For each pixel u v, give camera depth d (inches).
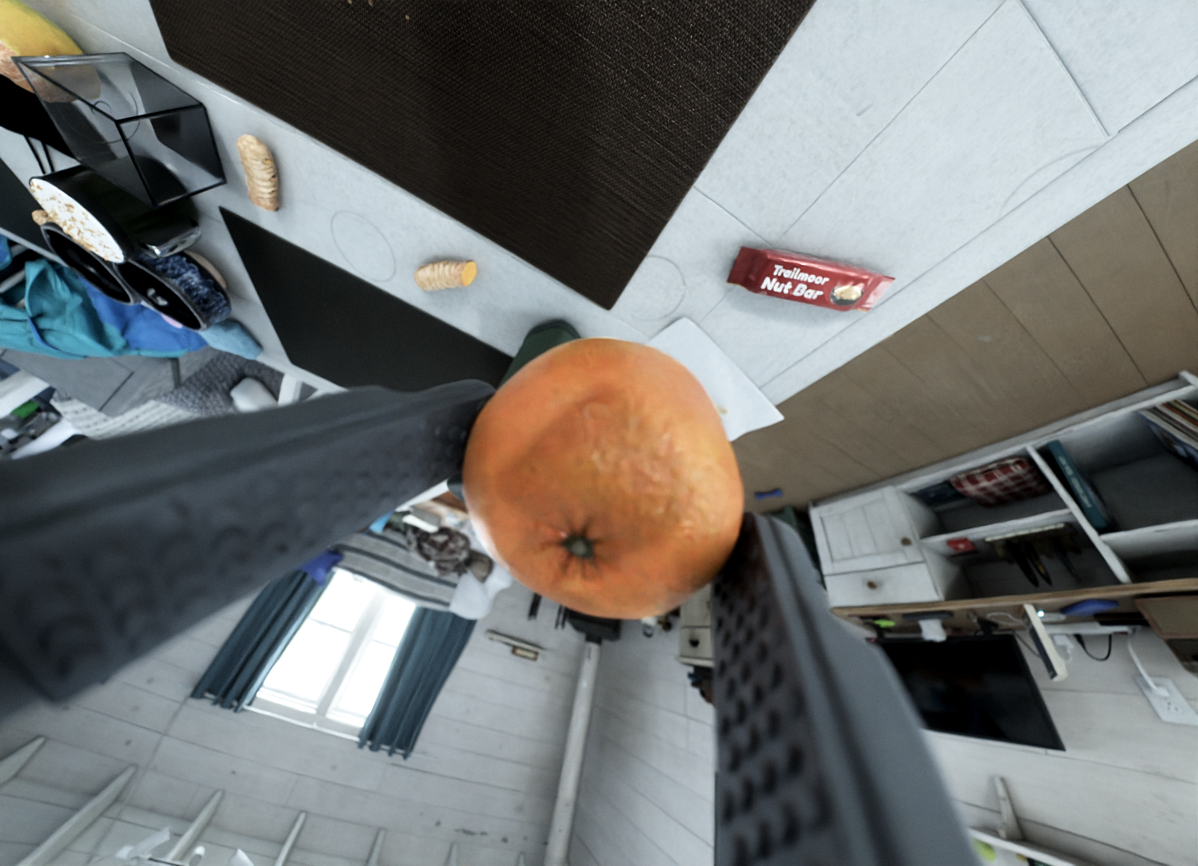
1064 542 40.02
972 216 7.59
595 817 101.58
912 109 6.52
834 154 7.50
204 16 7.79
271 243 13.74
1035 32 5.18
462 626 123.44
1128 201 23.20
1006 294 31.24
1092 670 35.71
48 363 31.94
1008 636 39.08
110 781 70.28
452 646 119.25
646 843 81.25
